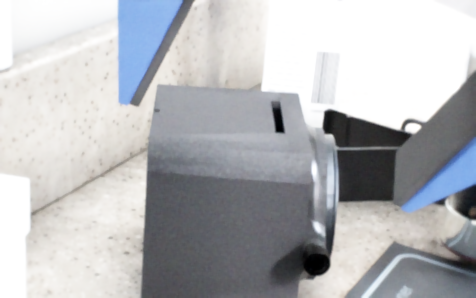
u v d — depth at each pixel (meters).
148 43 0.159
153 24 0.156
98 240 0.526
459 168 0.173
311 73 0.640
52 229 0.533
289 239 0.442
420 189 0.181
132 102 0.173
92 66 0.559
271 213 0.436
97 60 0.561
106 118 0.585
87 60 0.553
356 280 0.509
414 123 0.682
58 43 0.544
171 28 0.157
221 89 0.494
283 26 0.629
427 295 0.497
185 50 0.649
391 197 0.597
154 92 0.627
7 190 0.387
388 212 0.584
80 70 0.549
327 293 0.495
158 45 0.159
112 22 0.588
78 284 0.485
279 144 0.436
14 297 0.402
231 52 0.710
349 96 0.762
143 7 0.153
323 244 0.440
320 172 0.451
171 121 0.450
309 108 0.650
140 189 0.586
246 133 0.444
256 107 0.475
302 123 0.463
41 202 0.549
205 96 0.483
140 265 0.506
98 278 0.491
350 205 0.588
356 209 0.584
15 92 0.504
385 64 1.103
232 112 0.466
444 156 0.172
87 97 0.562
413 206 0.185
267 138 0.441
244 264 0.447
